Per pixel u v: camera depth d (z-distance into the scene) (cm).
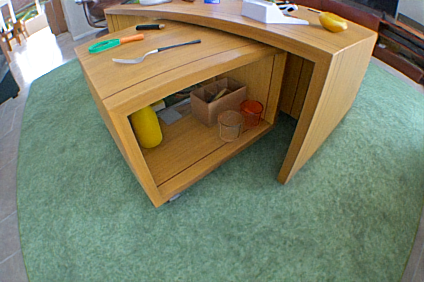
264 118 59.4
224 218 46.7
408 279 27.4
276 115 56.1
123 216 46.9
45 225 43.3
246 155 60.2
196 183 53.6
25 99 102.7
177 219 46.6
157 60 32.8
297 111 60.5
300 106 58.6
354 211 44.8
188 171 47.5
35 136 70.9
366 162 55.5
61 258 37.4
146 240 42.8
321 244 39.8
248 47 35.9
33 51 233.4
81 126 73.3
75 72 116.8
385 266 31.7
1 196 49.7
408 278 27.6
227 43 37.6
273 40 32.6
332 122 56.6
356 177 51.8
